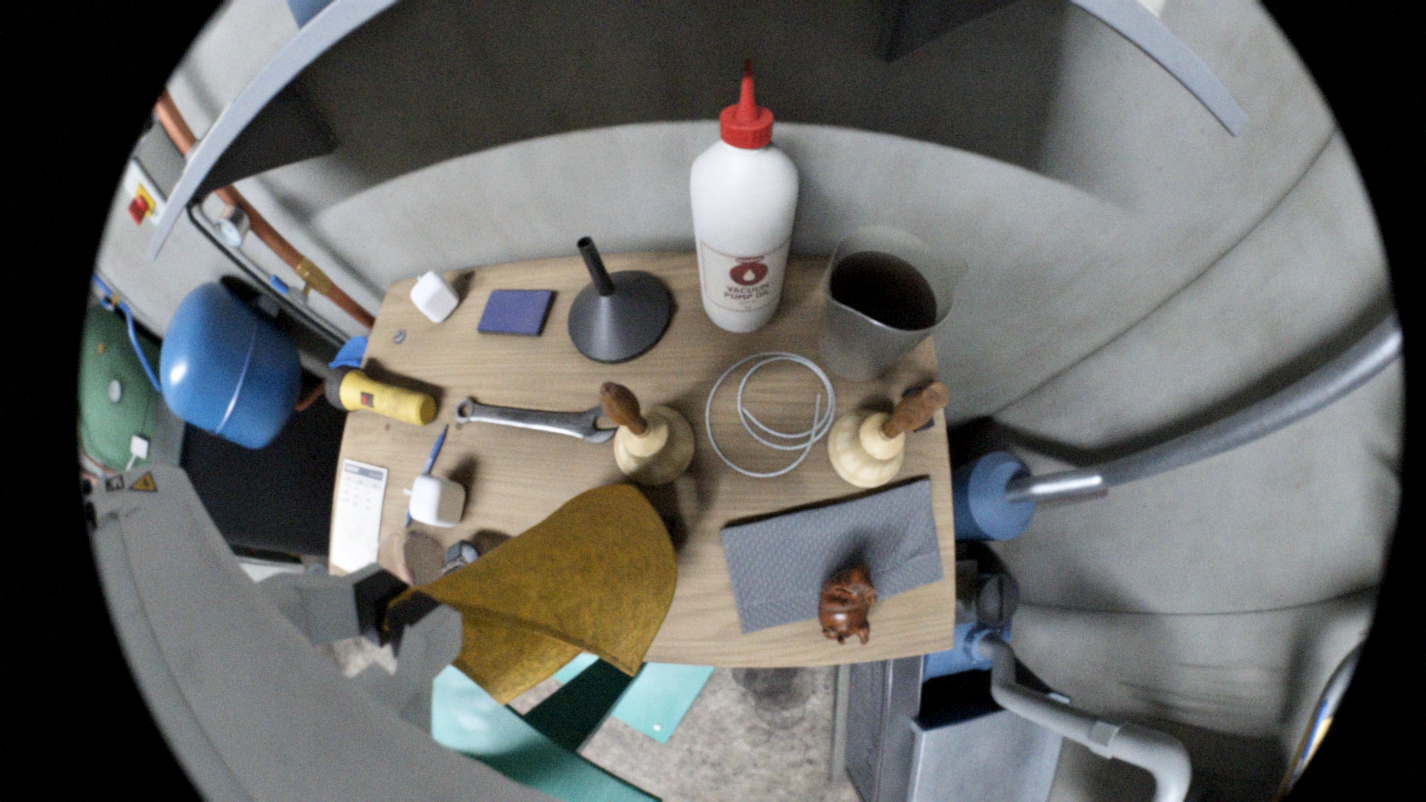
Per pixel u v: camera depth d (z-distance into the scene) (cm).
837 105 28.8
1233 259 27.3
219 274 29.5
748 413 42.5
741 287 36.7
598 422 42.2
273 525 58.6
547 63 23.2
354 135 22.8
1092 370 68.1
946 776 58.4
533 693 104.6
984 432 114.8
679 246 48.6
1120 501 58.0
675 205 41.7
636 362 44.4
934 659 75.6
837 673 106.3
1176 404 44.6
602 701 65.5
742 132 23.1
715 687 108.5
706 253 33.9
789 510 39.9
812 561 38.1
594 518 22.8
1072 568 69.6
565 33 20.7
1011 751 59.0
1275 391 21.9
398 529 37.6
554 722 49.7
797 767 99.5
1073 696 57.0
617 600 19.3
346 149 23.9
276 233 25.8
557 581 15.4
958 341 69.3
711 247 32.5
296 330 56.6
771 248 32.4
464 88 23.2
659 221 44.1
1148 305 48.0
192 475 30.3
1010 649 63.6
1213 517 33.8
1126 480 51.5
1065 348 67.5
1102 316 54.5
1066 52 17.1
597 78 25.6
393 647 7.1
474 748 30.4
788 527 38.4
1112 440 61.8
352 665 98.0
